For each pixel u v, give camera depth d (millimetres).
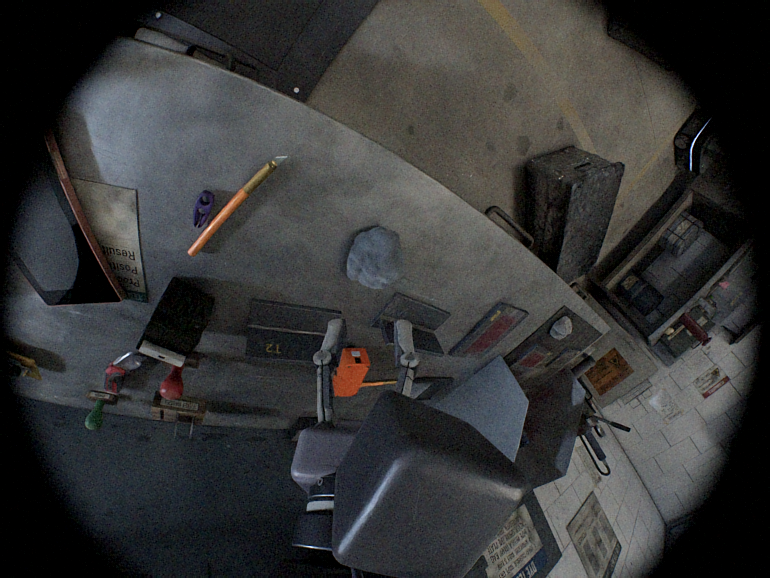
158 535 296
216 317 294
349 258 276
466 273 357
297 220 238
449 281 360
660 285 1896
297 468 93
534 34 689
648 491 1521
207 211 194
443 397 722
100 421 300
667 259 1852
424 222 278
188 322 230
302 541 69
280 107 162
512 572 555
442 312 396
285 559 61
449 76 803
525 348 623
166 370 337
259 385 430
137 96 118
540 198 1203
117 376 285
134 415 408
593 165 947
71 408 331
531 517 763
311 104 785
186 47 512
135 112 124
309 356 320
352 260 271
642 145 1174
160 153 153
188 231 209
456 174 1142
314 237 256
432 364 538
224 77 133
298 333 339
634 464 1724
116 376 285
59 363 255
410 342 168
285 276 281
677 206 1424
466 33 681
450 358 541
